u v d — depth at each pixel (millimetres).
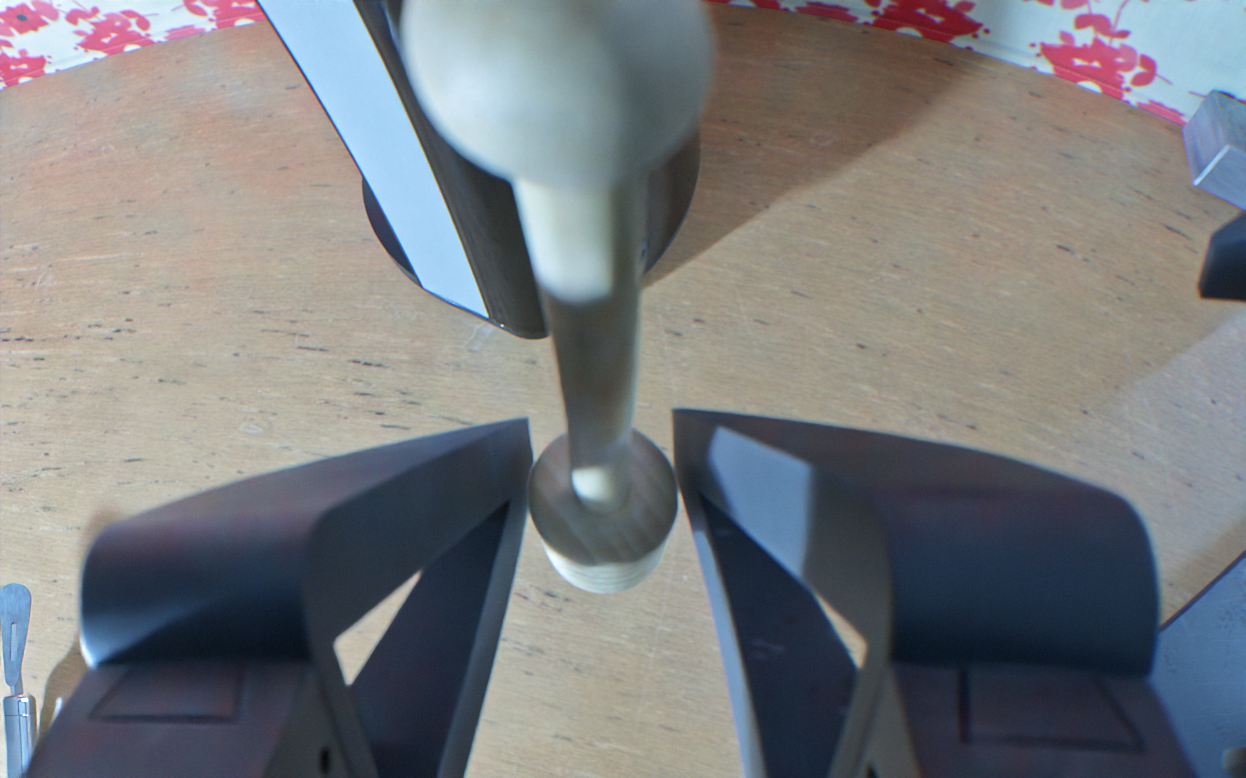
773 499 54
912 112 186
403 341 313
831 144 209
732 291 244
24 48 367
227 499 63
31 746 412
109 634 59
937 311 203
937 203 192
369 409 323
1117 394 167
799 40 202
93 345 391
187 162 354
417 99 158
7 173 416
